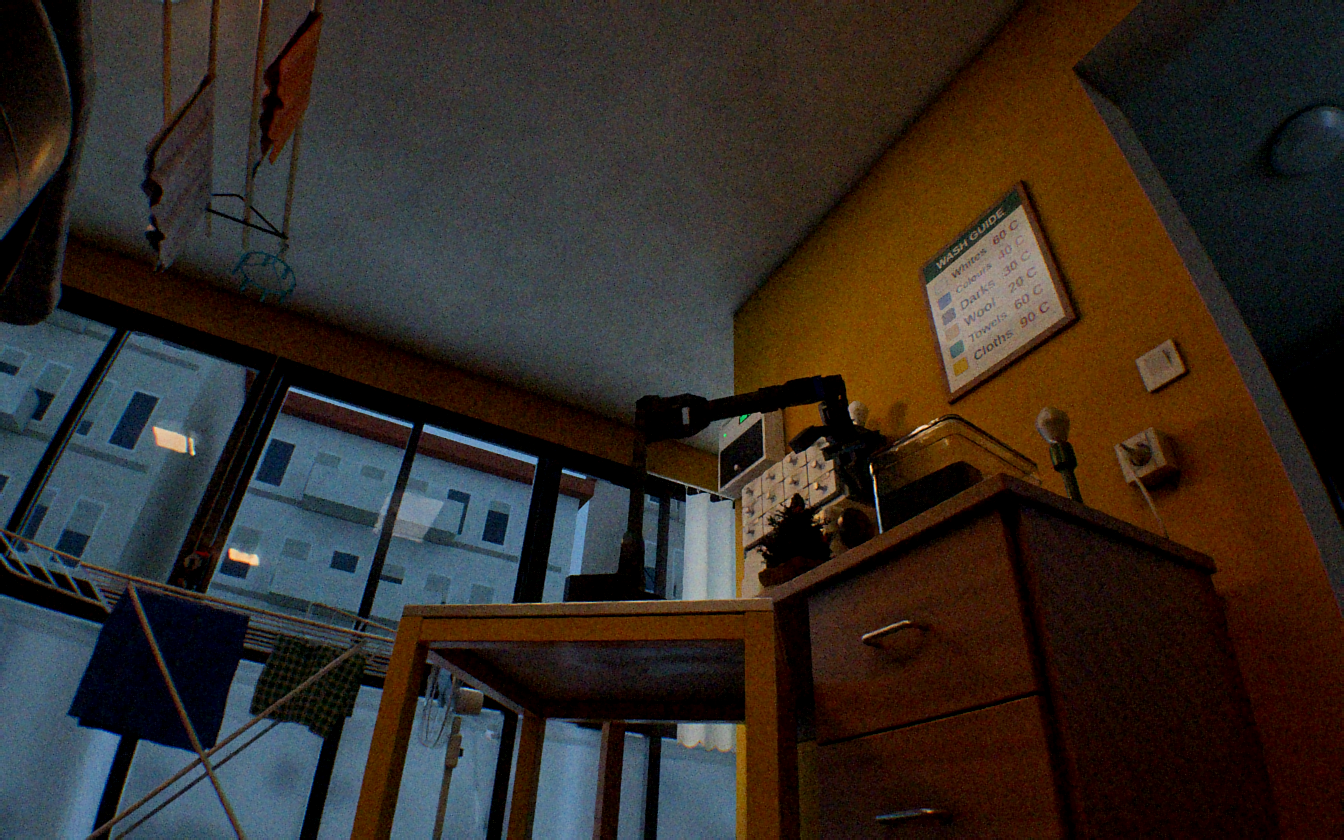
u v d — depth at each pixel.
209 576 2.581
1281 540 0.986
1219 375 1.159
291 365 3.129
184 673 1.960
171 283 3.028
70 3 0.505
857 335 2.218
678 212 2.672
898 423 1.912
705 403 1.256
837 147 2.405
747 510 2.089
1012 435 1.551
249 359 3.054
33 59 0.266
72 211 2.763
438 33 2.135
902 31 2.057
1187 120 2.195
